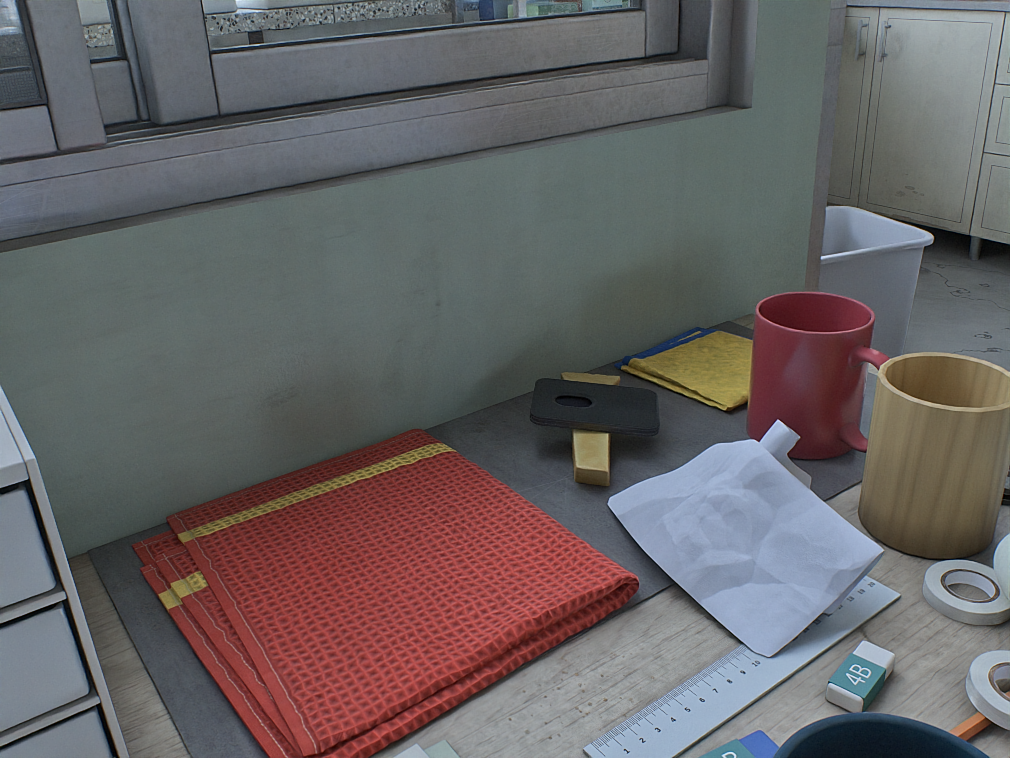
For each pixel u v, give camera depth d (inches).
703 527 20.64
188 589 20.96
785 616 18.94
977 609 19.21
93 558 22.76
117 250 21.26
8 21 19.37
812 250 36.92
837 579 19.04
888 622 19.46
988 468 20.22
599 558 20.87
